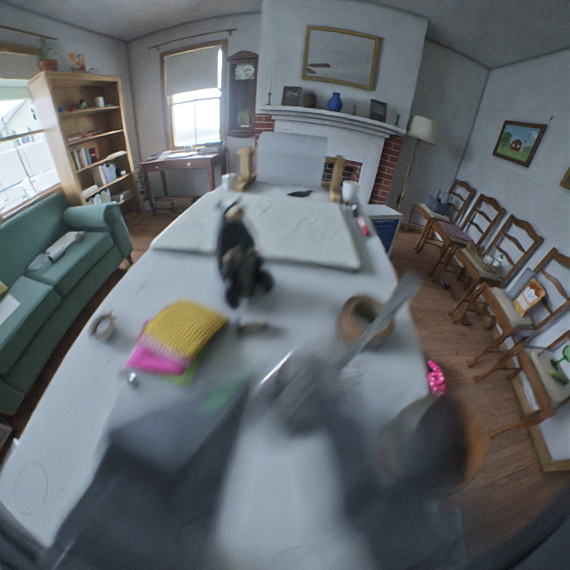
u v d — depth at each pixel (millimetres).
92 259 1089
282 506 178
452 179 1908
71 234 1169
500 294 958
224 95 1640
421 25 683
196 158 1774
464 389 961
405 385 315
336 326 407
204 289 452
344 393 61
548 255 729
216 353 344
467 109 1255
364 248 632
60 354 876
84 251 1025
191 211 699
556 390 435
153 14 713
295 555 126
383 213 1232
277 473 213
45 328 731
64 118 851
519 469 495
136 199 2104
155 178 2425
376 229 1272
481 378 947
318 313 428
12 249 725
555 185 629
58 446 156
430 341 1248
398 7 616
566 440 386
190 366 305
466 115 1308
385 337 334
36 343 658
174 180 2450
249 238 388
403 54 926
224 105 1727
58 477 124
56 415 189
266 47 1071
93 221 1157
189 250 541
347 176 2161
